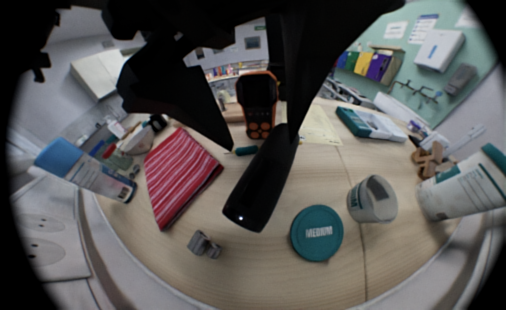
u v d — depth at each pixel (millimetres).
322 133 214
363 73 767
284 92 300
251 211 63
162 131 292
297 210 124
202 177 145
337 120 251
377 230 80
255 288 63
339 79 1496
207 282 63
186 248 89
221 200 138
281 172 85
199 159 170
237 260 86
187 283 57
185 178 151
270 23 115
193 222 115
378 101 616
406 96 395
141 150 187
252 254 92
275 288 62
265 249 95
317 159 172
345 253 75
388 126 195
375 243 69
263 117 162
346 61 985
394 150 167
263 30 1659
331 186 139
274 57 193
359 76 970
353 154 172
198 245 84
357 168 151
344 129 225
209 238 99
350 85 1239
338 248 77
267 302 50
